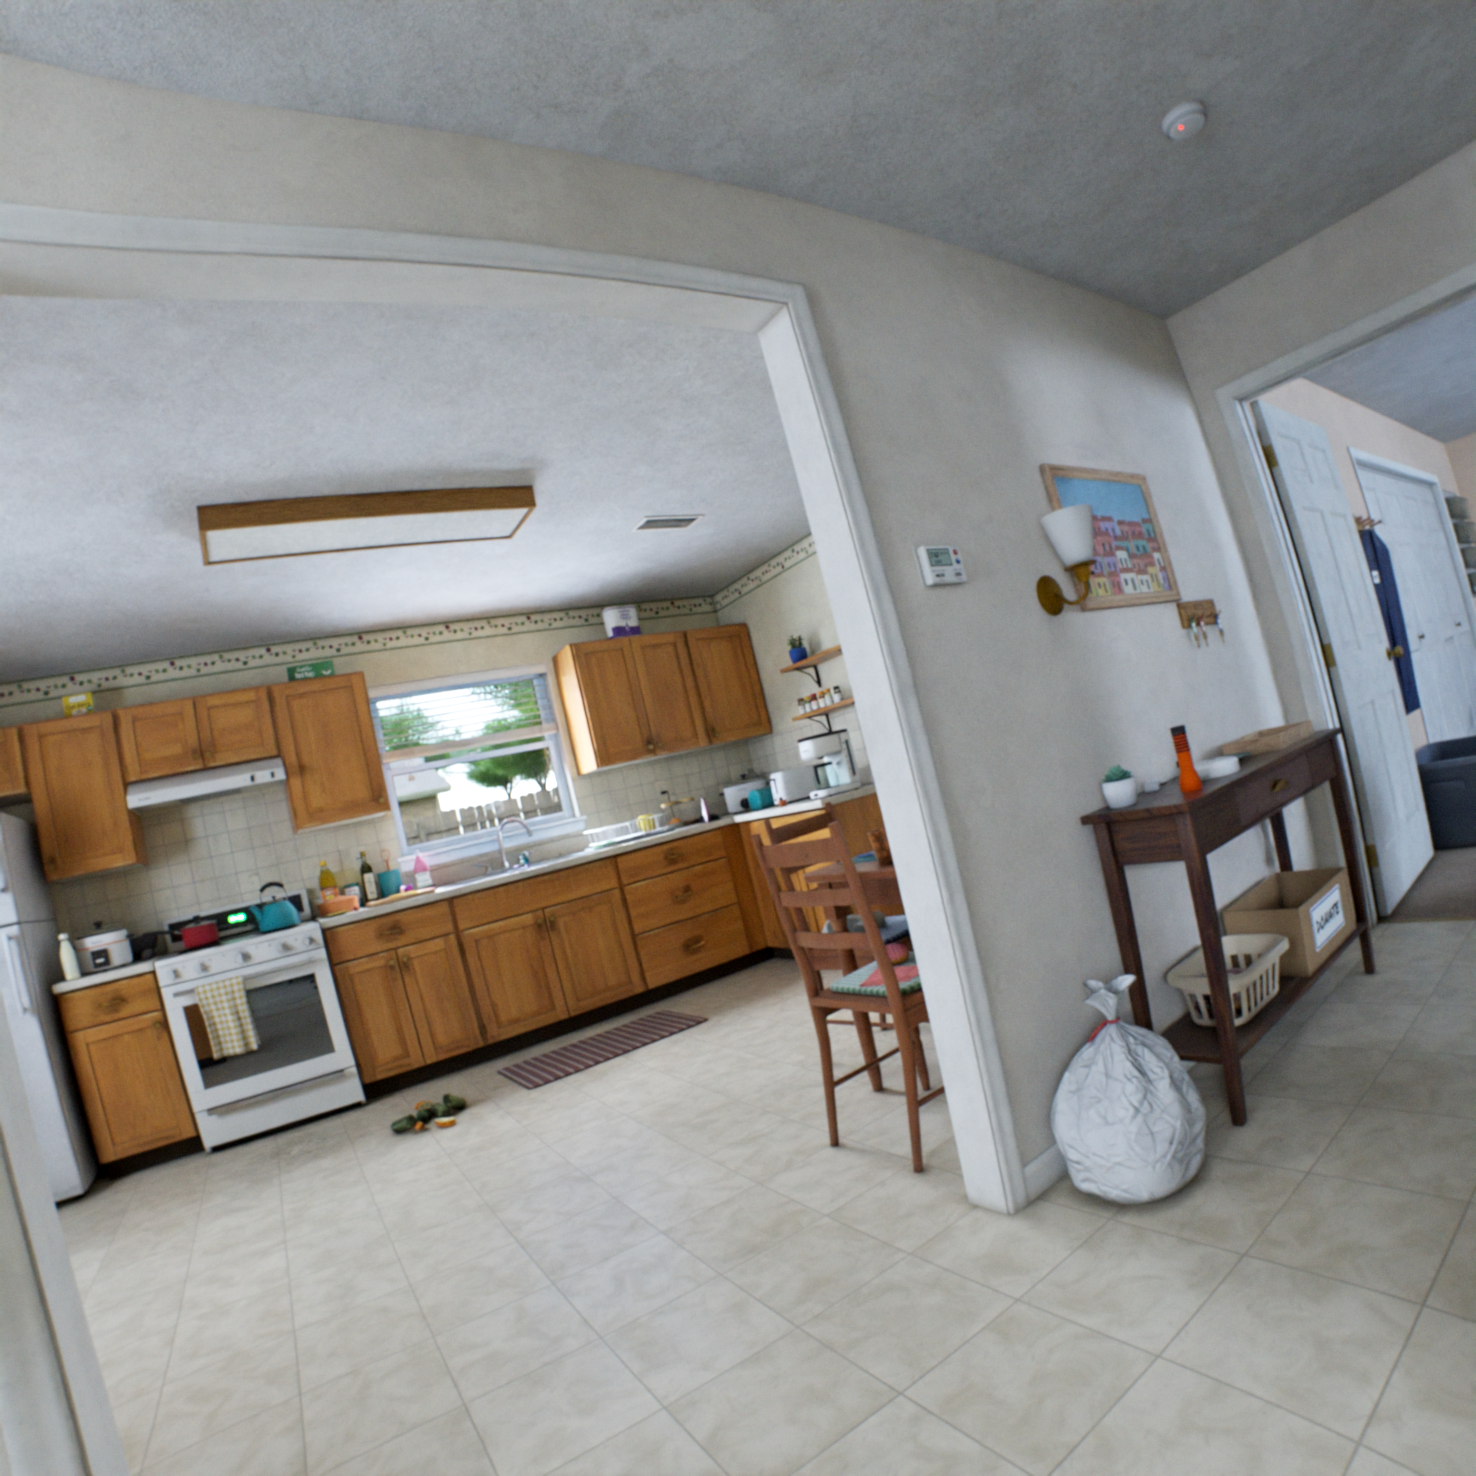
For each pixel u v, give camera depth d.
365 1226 2.287
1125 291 2.609
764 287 1.731
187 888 3.840
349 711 4.135
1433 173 2.040
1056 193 1.989
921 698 1.777
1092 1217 1.579
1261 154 1.894
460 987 3.964
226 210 1.143
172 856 3.824
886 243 2.013
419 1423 1.342
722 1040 3.586
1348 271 2.297
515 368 2.343
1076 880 1.967
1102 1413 1.051
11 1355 0.791
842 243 1.918
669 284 1.598
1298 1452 0.889
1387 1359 0.978
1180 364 2.865
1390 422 4.717
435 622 4.791
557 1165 2.549
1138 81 1.581
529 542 3.891
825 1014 2.331
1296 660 2.736
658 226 1.616
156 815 3.811
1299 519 2.771
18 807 3.458
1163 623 2.399
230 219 1.145
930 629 1.828
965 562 1.933
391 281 1.340
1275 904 2.439
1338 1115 1.627
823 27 1.330
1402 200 2.119
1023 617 2.018
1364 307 2.287
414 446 2.641
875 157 1.745
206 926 3.642
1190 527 2.623
